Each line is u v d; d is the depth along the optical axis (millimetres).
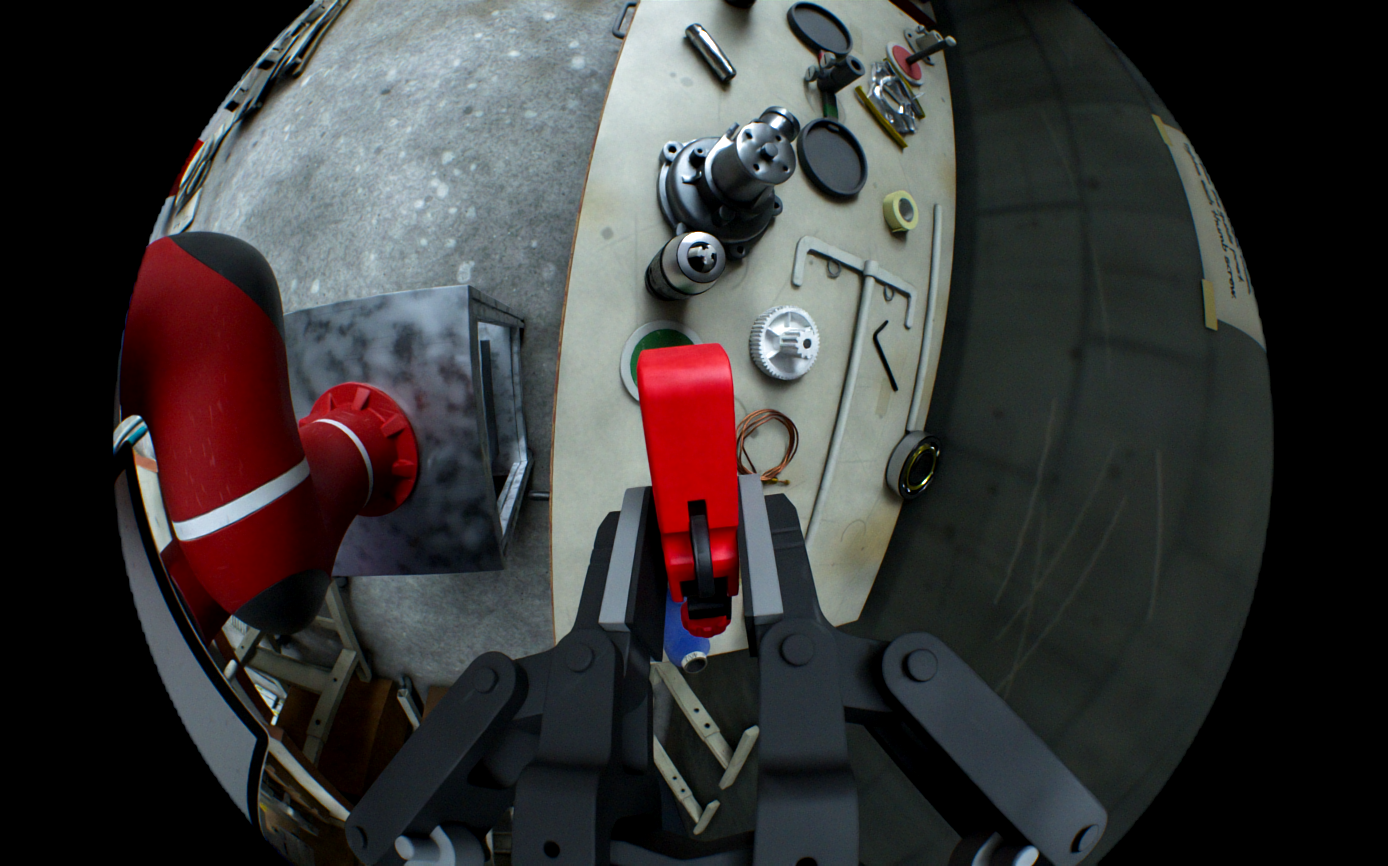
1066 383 311
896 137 347
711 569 59
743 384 382
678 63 252
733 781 984
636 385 335
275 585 119
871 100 315
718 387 56
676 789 1263
